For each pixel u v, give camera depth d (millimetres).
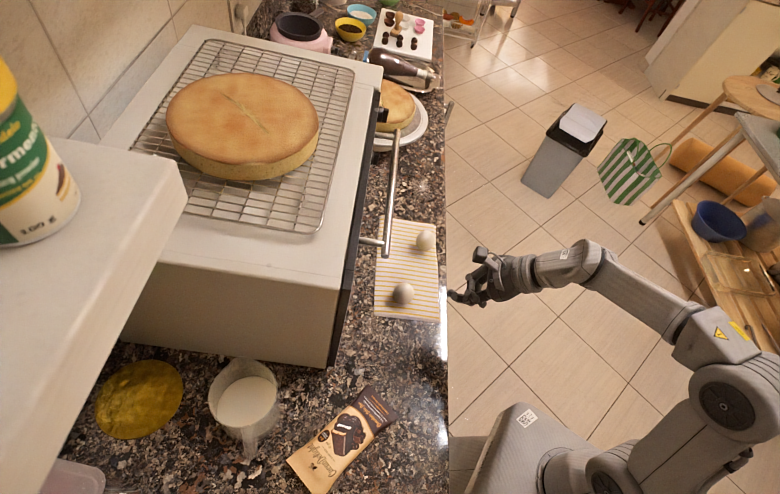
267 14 1277
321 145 593
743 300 1963
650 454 468
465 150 2594
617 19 4463
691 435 419
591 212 2478
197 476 586
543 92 3218
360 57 1293
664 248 2414
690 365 410
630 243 2382
